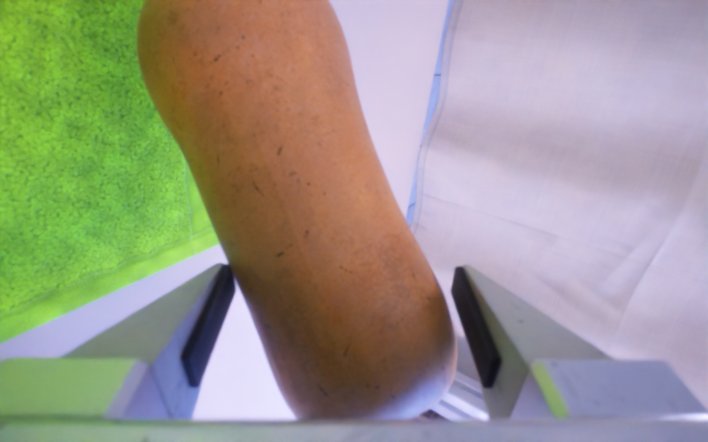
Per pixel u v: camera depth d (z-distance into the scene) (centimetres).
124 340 6.8
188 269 19.7
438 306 8.9
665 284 34.4
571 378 5.7
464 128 39.7
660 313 35.3
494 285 8.9
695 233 31.0
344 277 8.1
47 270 13.8
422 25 32.6
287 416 35.3
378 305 8.0
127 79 13.9
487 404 8.1
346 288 8.0
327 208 8.3
